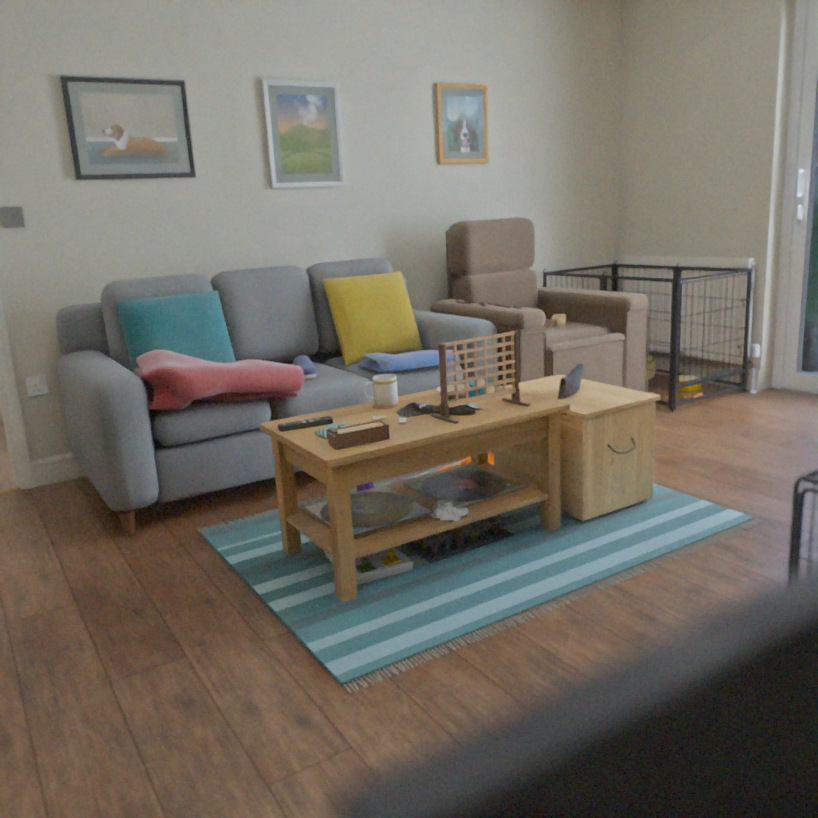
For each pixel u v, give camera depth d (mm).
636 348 3884
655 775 211
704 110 4341
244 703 1785
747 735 233
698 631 238
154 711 1774
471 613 2115
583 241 4889
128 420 2671
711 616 247
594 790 197
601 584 2242
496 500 2547
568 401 2726
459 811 174
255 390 2863
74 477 3473
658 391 4465
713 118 4302
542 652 1922
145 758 1618
